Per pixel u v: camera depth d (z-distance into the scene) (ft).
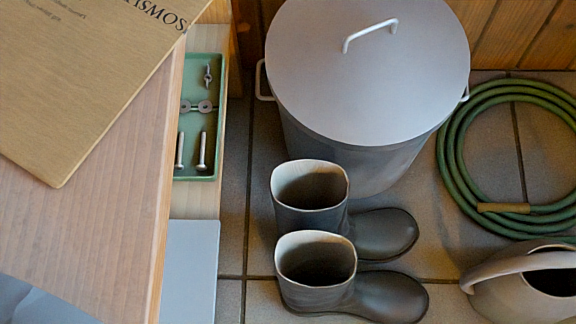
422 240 4.155
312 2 3.439
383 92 3.166
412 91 3.182
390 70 3.189
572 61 4.560
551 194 4.258
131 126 1.412
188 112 3.468
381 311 3.801
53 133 1.395
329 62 3.225
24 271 1.287
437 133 4.429
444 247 4.132
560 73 4.627
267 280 4.084
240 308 4.019
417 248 4.134
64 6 1.530
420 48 3.255
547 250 3.856
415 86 3.189
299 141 3.615
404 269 4.081
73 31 1.501
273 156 4.424
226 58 3.611
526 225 4.125
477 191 4.222
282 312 3.994
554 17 4.032
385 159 3.470
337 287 2.930
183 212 3.248
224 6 3.541
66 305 1.250
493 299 3.603
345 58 3.222
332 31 3.292
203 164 3.294
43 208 1.340
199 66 3.583
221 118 3.458
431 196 4.274
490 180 4.309
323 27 3.316
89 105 1.421
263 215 4.253
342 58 3.223
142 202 1.339
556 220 4.140
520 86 4.535
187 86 3.533
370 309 3.776
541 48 4.381
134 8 1.523
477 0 3.882
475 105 4.540
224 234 4.210
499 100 4.496
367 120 3.149
